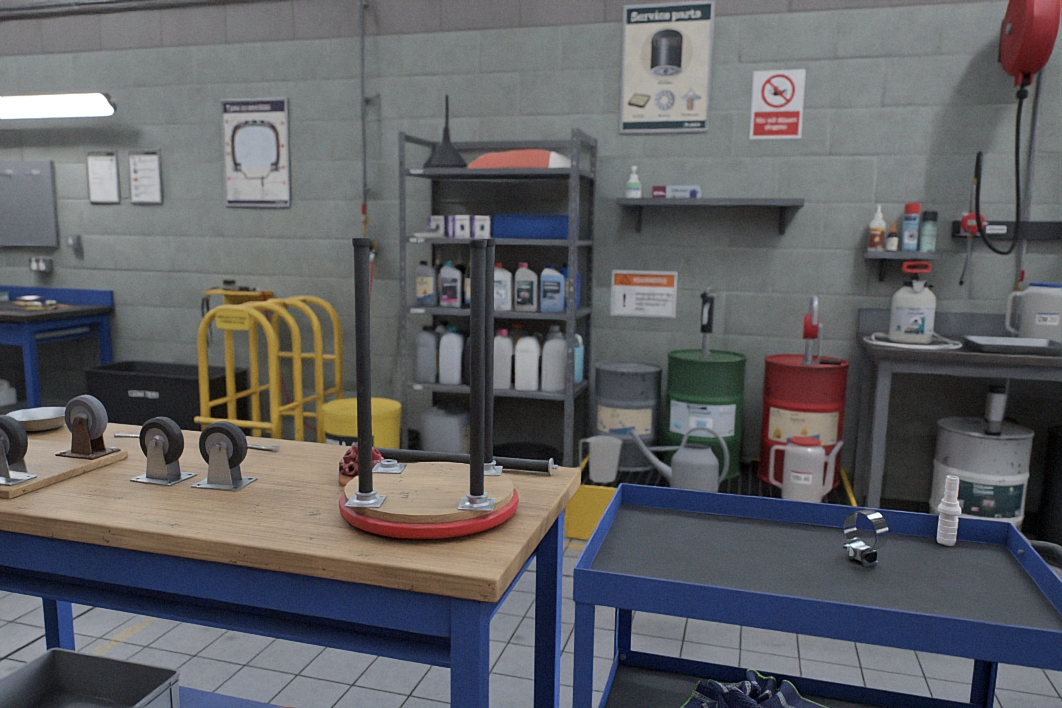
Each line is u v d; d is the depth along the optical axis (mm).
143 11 4787
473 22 4250
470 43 4272
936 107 3716
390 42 4393
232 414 4404
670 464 3886
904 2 3686
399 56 4391
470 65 4290
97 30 4894
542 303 3962
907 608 1220
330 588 1305
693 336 4180
